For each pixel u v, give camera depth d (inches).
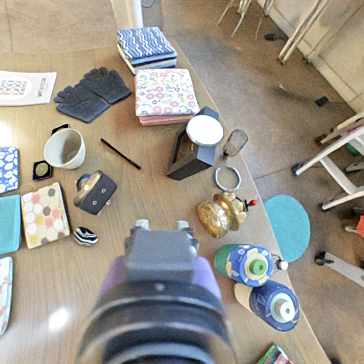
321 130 63.36
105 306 2.17
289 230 26.87
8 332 10.73
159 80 17.60
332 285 41.91
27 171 14.80
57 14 71.44
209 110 13.26
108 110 18.23
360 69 67.46
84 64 20.82
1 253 11.85
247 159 52.89
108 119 17.81
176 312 2.06
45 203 13.52
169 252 2.95
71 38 66.88
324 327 38.13
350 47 68.88
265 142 56.20
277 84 69.92
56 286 11.84
